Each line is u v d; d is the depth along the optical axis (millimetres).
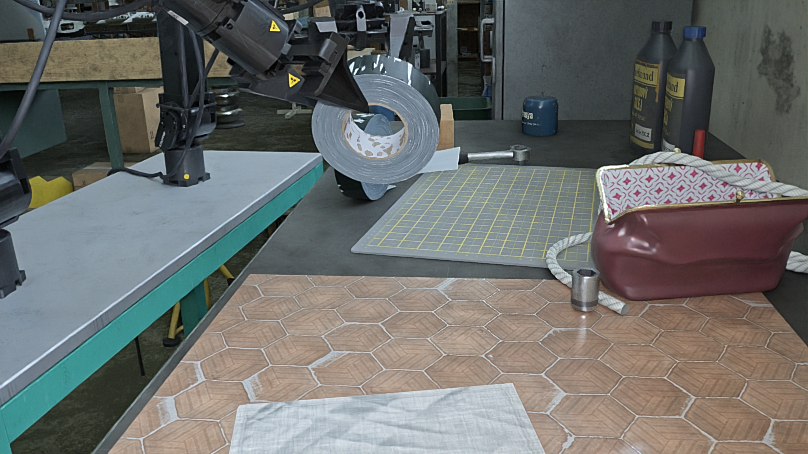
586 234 863
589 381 574
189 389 581
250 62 625
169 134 1061
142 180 1144
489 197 1058
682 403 540
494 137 1469
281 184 1106
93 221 948
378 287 765
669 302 707
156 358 2408
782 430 502
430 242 885
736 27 1365
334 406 550
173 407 556
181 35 992
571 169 1196
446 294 743
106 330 689
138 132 5388
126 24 10598
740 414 523
